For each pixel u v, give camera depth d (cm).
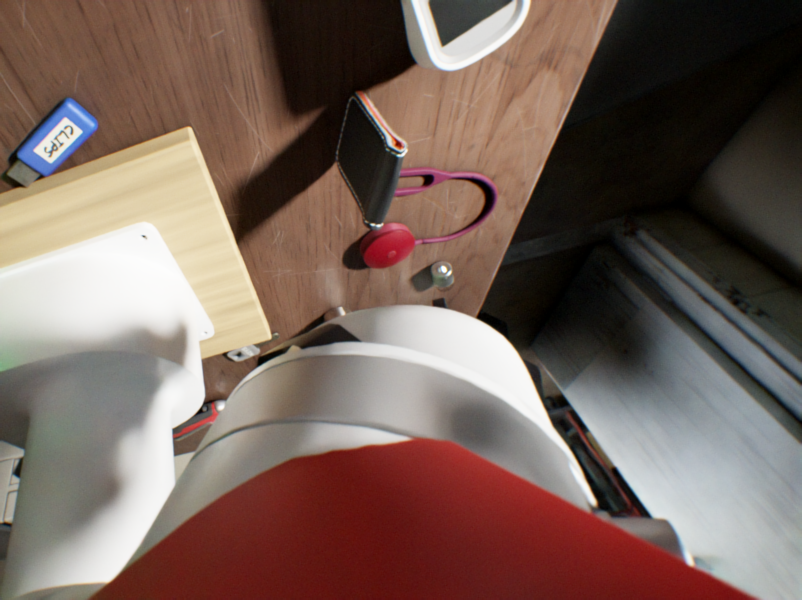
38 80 19.1
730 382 123.8
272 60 19.9
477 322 11.1
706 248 136.1
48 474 18.9
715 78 111.2
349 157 22.5
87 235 24.3
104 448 19.5
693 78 110.2
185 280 28.3
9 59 18.2
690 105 116.9
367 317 11.7
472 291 38.2
